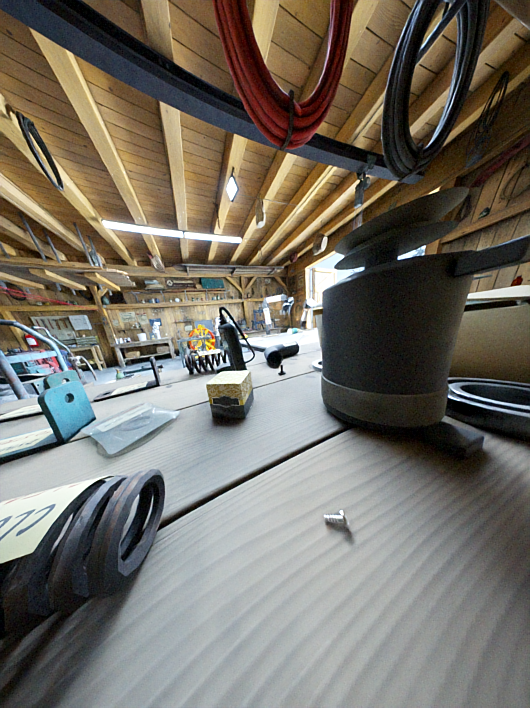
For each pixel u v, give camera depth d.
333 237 5.524
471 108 2.686
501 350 0.211
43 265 3.362
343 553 0.083
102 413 0.272
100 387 0.428
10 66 1.965
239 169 2.901
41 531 0.076
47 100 2.134
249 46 0.138
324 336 0.176
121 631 0.074
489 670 0.063
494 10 2.104
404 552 0.083
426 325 0.118
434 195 0.111
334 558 0.082
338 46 0.158
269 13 1.593
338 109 2.399
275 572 0.080
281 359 0.421
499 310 0.208
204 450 0.158
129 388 0.367
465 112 2.724
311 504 0.103
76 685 0.068
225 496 0.114
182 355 3.503
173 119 2.052
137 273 5.604
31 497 0.093
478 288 3.201
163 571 0.086
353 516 0.096
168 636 0.071
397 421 0.137
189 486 0.124
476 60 0.219
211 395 0.206
